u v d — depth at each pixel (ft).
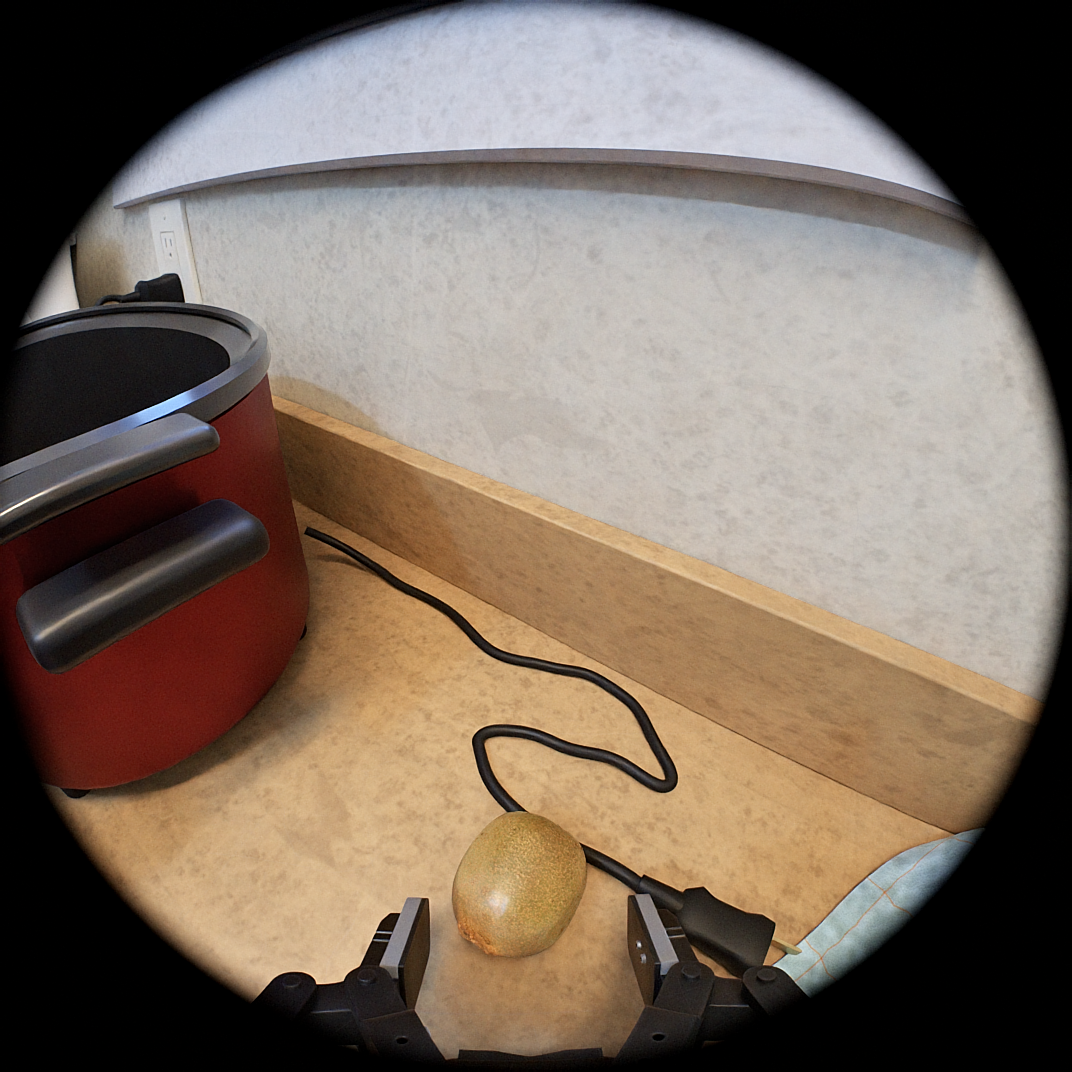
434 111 0.632
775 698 0.762
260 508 0.684
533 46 0.518
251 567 0.674
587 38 0.482
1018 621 0.547
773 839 0.687
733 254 0.566
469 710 0.860
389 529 1.177
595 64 0.496
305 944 0.537
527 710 0.867
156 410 0.460
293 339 1.152
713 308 0.611
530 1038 0.471
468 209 0.735
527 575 0.967
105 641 0.401
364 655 0.946
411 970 0.388
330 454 1.172
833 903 0.601
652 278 0.636
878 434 0.566
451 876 0.630
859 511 0.621
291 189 0.923
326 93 0.709
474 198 0.720
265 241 1.044
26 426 0.995
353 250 0.909
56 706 0.488
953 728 0.602
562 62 0.513
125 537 0.472
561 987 0.523
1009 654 0.570
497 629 1.027
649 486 0.790
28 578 0.405
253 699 0.737
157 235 1.285
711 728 0.855
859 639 0.652
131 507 0.468
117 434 0.421
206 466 0.549
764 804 0.735
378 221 0.842
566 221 0.662
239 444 0.609
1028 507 0.490
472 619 1.047
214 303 1.293
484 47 0.547
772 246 0.538
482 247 0.755
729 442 0.683
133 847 0.595
